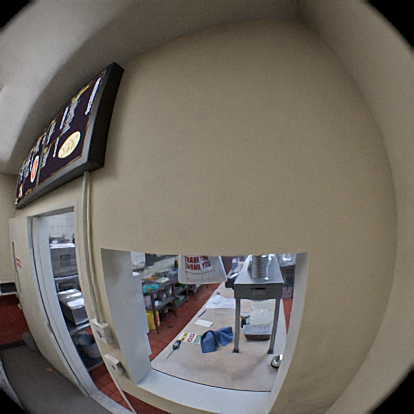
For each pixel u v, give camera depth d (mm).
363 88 205
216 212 358
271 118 323
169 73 444
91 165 475
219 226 353
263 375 479
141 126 459
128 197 453
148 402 405
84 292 533
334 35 177
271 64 321
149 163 433
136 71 516
